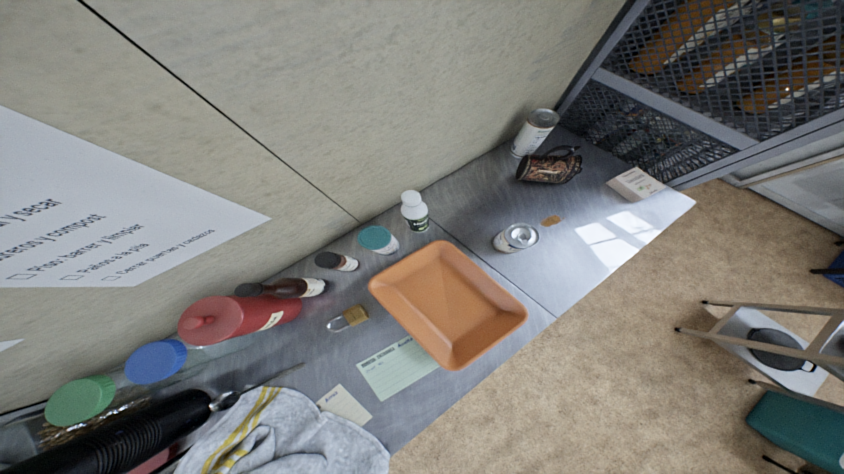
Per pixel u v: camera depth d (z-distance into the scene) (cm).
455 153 43.0
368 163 29.9
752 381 108.9
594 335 117.4
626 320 120.0
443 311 39.4
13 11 8.7
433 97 26.4
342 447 32.5
